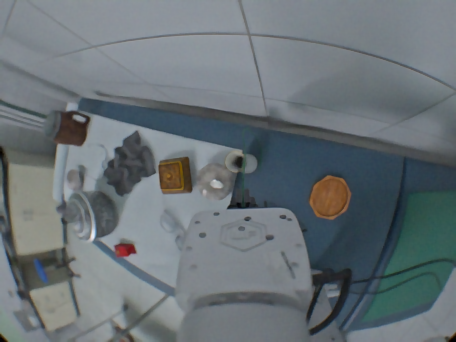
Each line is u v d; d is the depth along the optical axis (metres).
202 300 0.076
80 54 0.316
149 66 0.339
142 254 0.481
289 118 0.479
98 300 1.219
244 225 0.147
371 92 0.220
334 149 0.416
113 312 1.144
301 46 0.184
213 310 0.062
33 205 1.059
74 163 0.643
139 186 0.528
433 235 0.252
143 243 0.487
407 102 0.198
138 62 0.327
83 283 1.315
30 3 0.118
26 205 0.973
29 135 1.357
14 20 0.143
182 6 0.161
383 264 0.302
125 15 0.181
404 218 0.311
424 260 0.239
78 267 1.371
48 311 0.692
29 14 0.143
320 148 0.426
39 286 0.807
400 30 0.099
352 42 0.146
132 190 0.532
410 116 0.231
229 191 0.415
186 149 0.510
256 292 0.072
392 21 0.096
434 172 0.305
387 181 0.357
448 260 0.177
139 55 0.295
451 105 0.134
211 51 0.245
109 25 0.204
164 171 0.467
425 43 0.091
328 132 0.511
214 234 0.136
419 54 0.108
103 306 1.188
